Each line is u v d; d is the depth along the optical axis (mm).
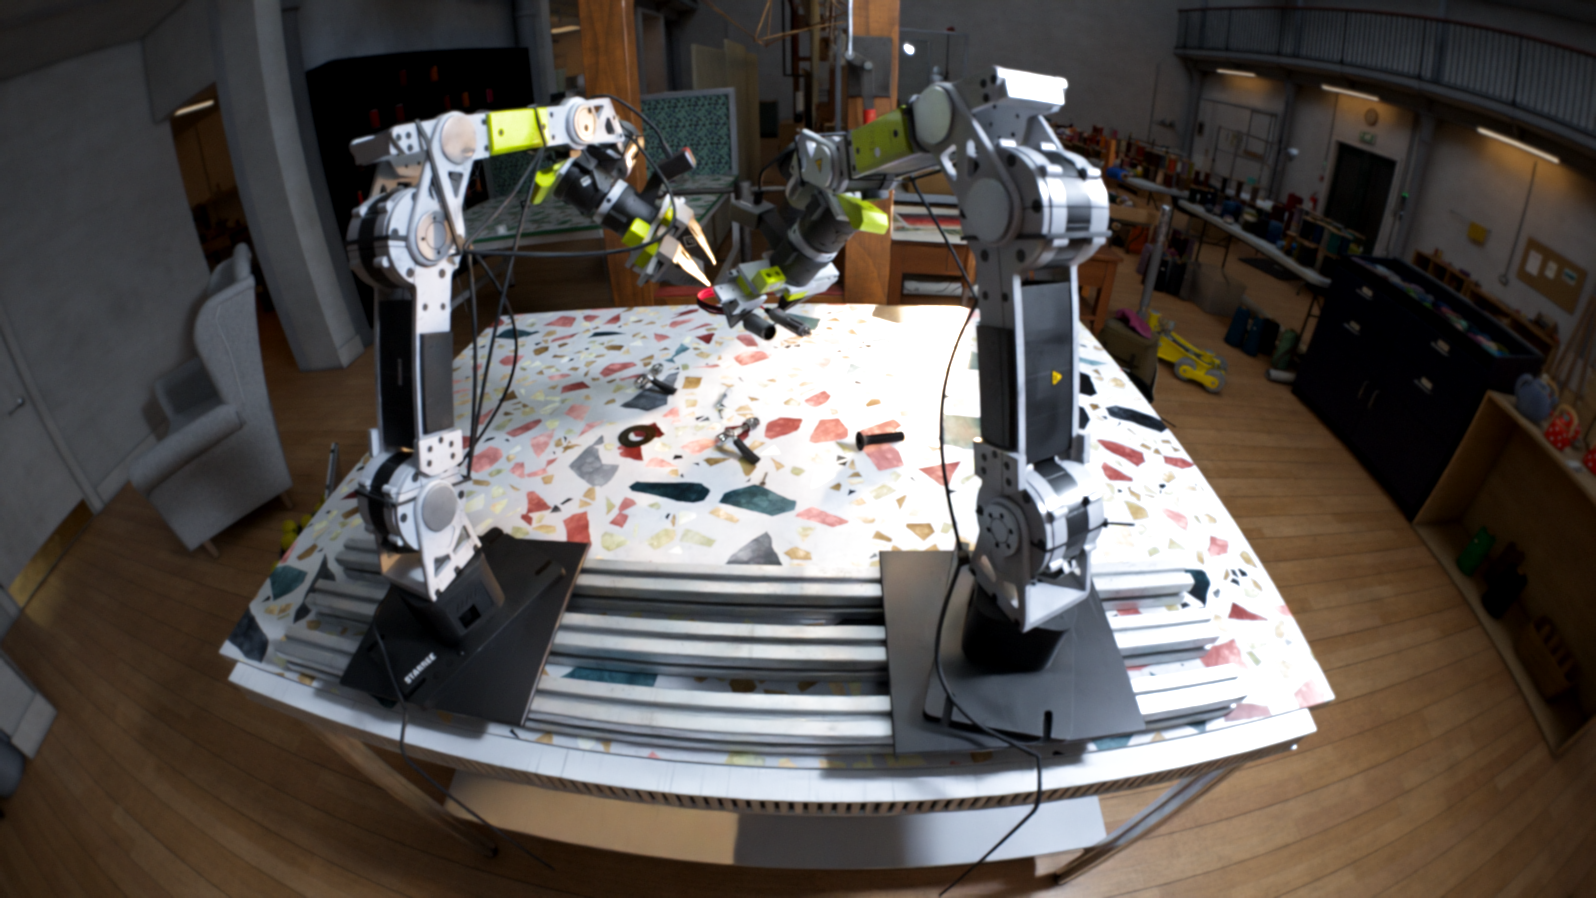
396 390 408
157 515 1892
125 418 2101
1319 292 4502
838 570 581
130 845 673
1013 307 347
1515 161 2753
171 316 2432
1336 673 1274
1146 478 750
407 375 401
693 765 453
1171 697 434
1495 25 2744
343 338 3074
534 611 526
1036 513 380
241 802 952
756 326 700
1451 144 3830
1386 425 1928
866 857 896
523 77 5009
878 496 733
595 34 1013
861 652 501
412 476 407
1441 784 843
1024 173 299
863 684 517
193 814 859
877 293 1396
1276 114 7642
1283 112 7248
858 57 1015
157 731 1020
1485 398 1285
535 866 1022
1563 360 1894
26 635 1050
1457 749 902
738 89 4912
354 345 3177
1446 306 1678
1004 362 364
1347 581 1566
